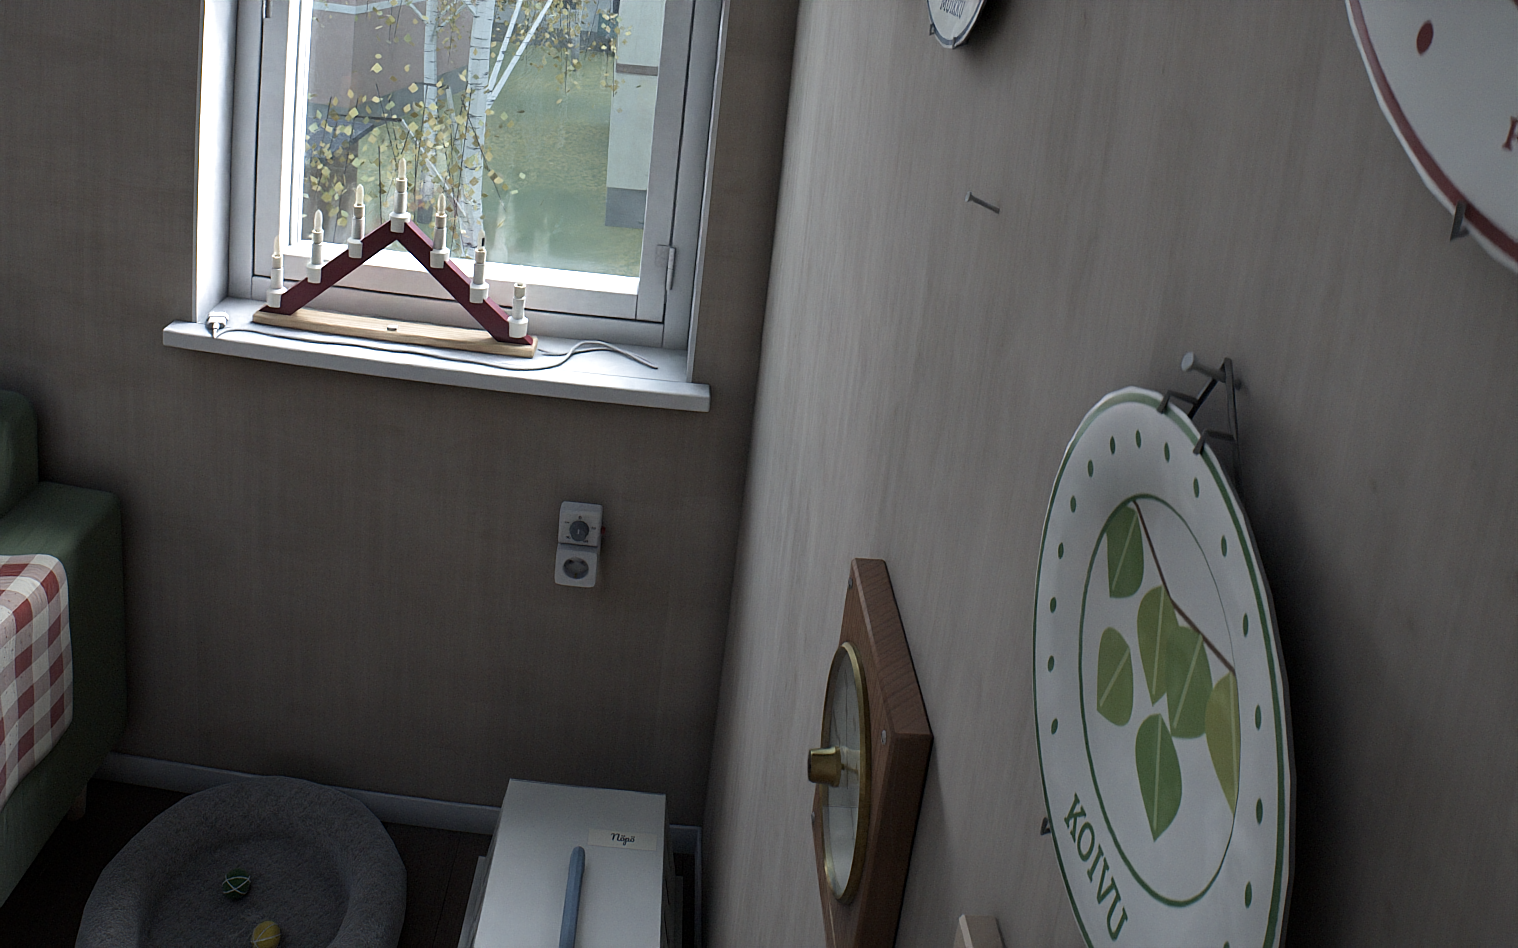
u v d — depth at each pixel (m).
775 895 0.904
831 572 0.840
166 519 1.683
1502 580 0.174
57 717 1.439
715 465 1.670
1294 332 0.253
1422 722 0.188
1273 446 0.255
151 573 1.693
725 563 1.686
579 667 1.705
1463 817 0.175
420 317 1.772
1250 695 0.229
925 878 0.482
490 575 1.689
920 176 0.694
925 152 0.687
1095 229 0.393
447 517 1.680
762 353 1.610
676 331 1.773
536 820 1.452
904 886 0.512
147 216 1.635
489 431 1.665
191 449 1.671
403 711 1.715
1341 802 0.207
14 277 1.645
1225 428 0.280
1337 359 0.234
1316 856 0.212
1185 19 0.336
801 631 0.950
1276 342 0.261
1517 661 0.168
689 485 1.673
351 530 1.683
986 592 0.459
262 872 1.554
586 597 1.693
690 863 1.715
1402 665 0.196
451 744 1.721
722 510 1.677
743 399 1.660
